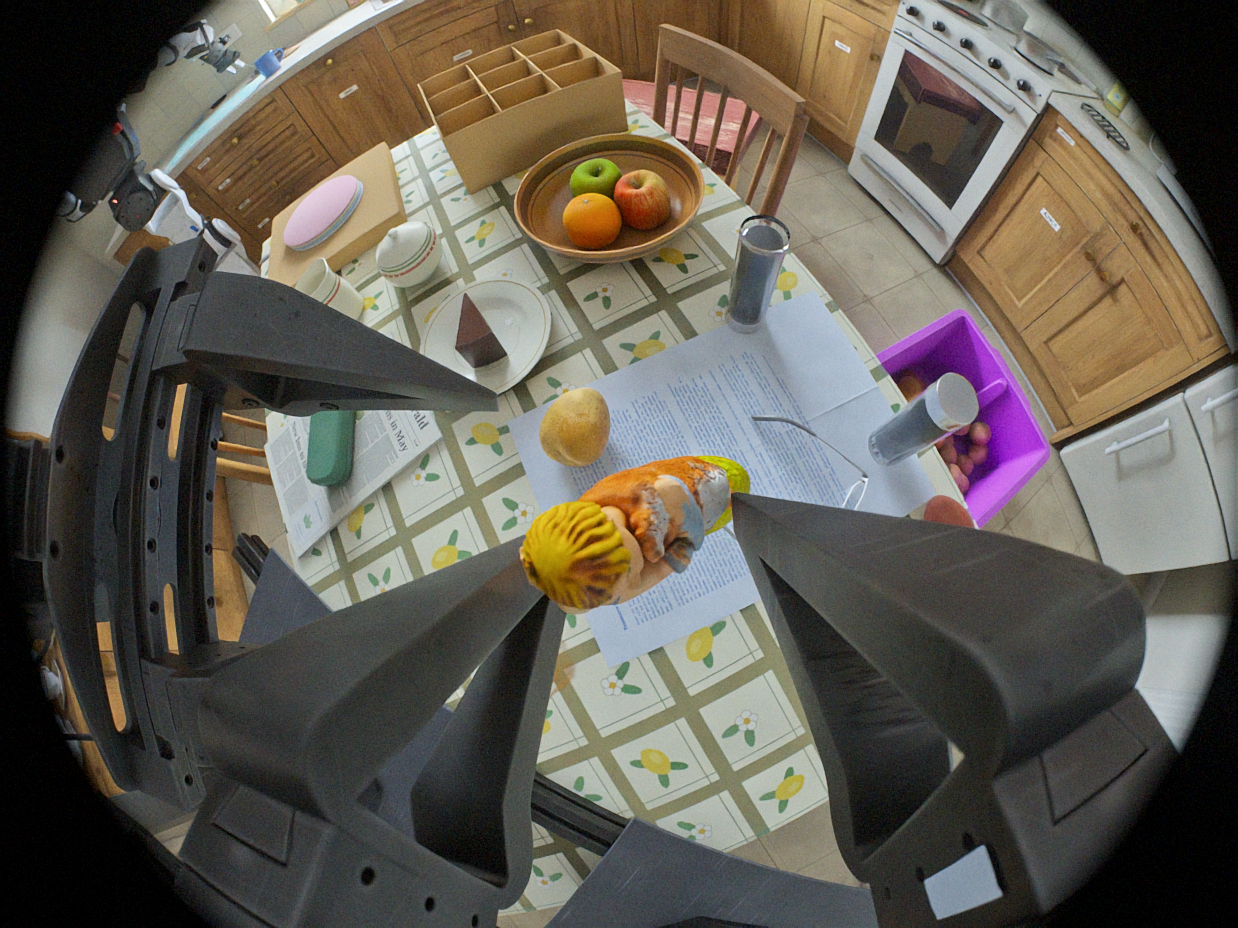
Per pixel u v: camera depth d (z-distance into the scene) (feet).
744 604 1.421
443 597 0.175
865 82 3.354
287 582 1.433
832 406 1.553
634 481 0.223
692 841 1.100
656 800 1.274
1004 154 2.397
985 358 3.112
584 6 3.649
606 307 1.740
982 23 1.717
